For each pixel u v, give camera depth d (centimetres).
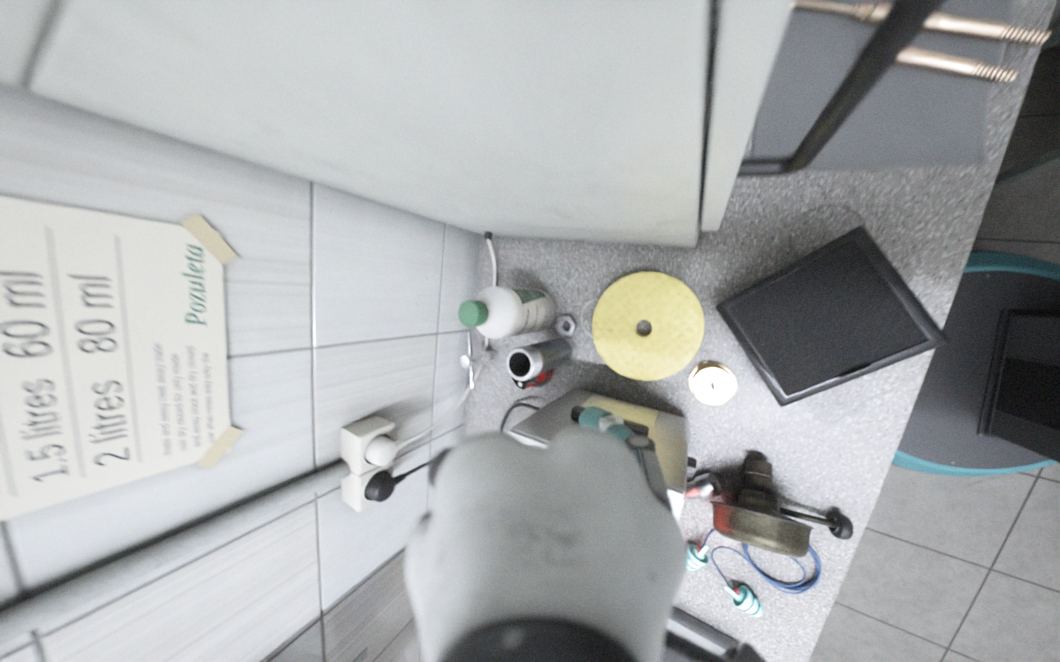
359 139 18.7
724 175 18.0
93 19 10.3
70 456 20.8
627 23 8.3
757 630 42.3
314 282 33.5
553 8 8.2
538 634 6.2
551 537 8.2
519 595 7.1
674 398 44.3
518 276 54.0
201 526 27.5
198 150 23.6
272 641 36.6
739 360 40.0
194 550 26.9
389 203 37.0
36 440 19.5
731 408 41.0
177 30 10.5
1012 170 70.9
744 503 36.8
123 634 24.9
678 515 25.6
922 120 29.7
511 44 9.7
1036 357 60.8
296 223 30.8
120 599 24.4
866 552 103.9
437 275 49.5
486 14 8.6
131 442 23.4
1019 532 86.2
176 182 23.0
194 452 26.9
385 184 28.6
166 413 24.9
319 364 35.8
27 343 18.5
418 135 17.3
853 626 107.7
